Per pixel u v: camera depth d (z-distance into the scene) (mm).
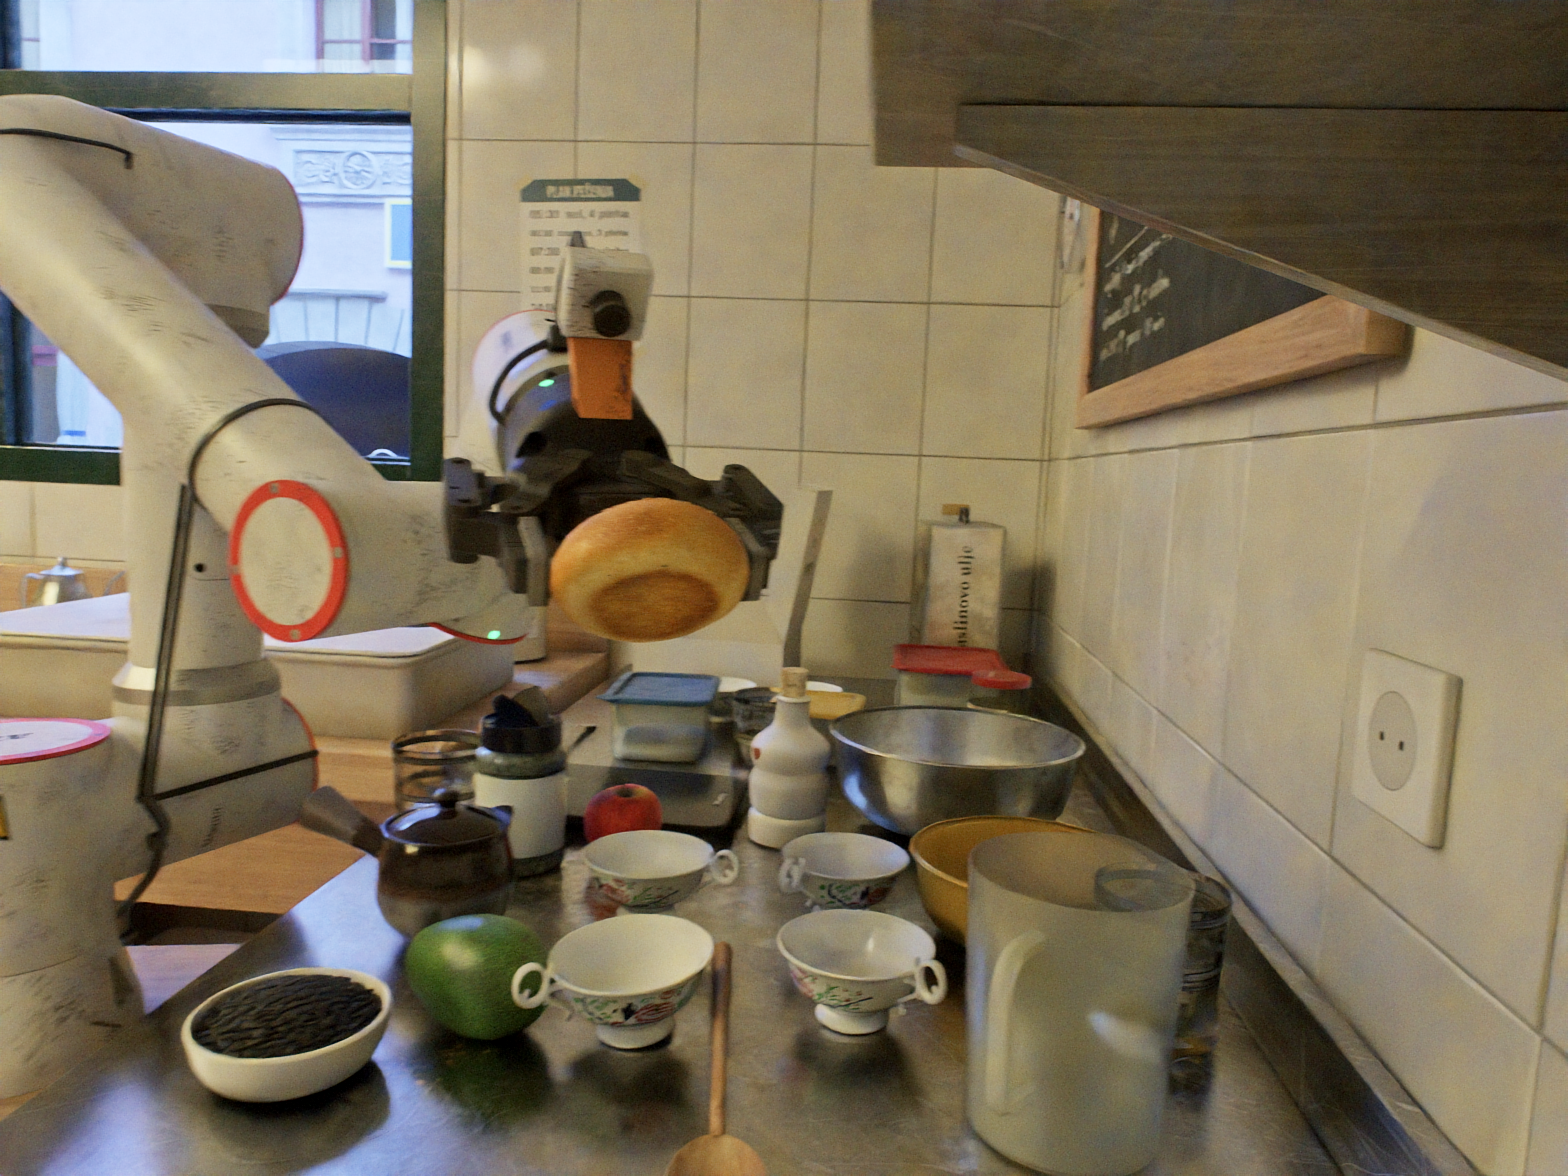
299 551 508
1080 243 1508
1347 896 602
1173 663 975
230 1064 541
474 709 1392
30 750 676
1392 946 548
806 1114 574
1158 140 346
